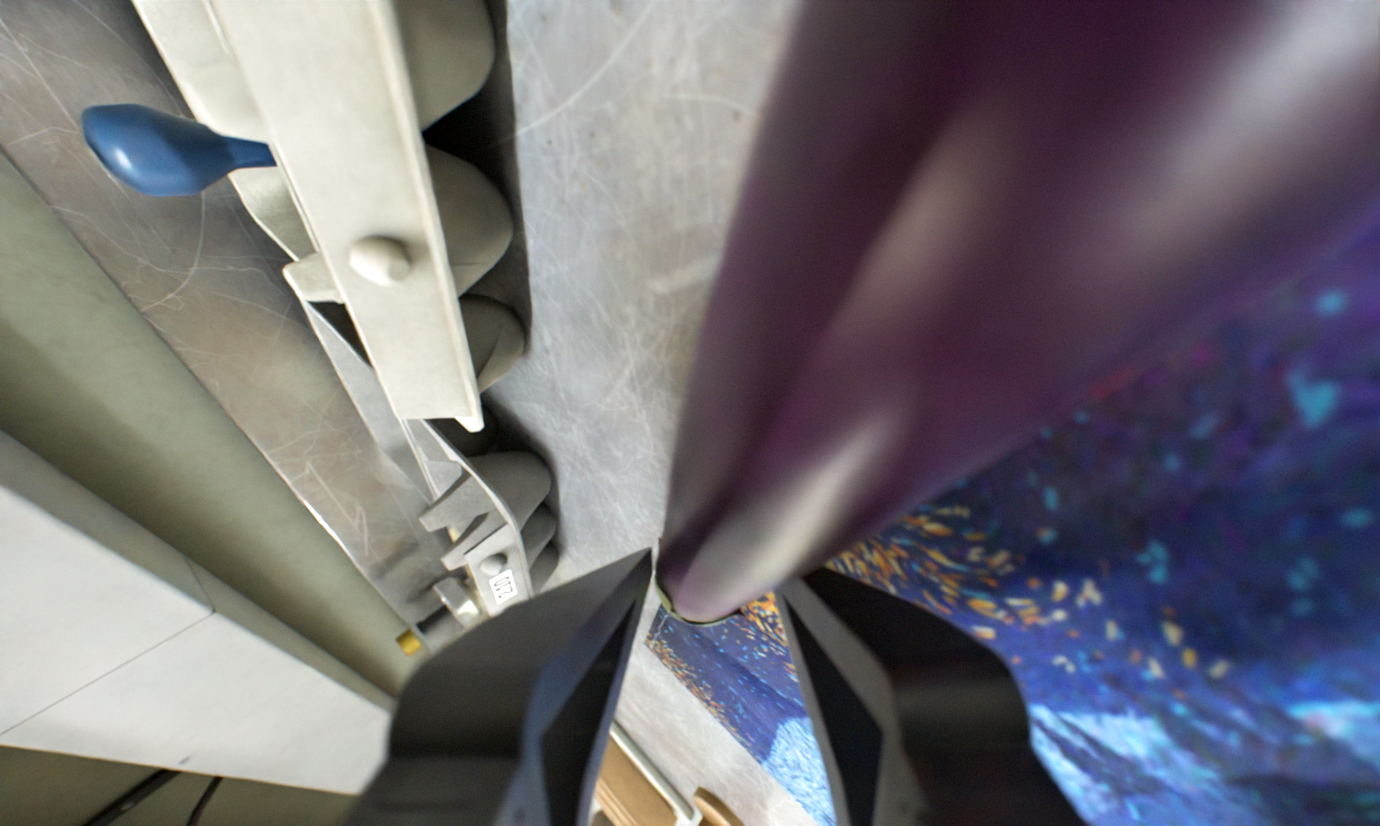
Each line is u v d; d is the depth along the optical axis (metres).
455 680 0.062
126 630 0.300
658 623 0.247
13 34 0.183
